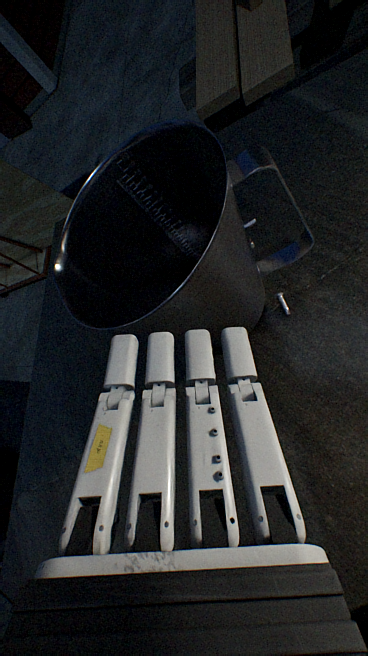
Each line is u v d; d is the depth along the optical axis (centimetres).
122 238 21.8
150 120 178.3
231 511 6.9
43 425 42.8
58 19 307.4
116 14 248.1
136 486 7.5
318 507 20.3
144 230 22.7
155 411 9.3
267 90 39.1
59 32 307.1
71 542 6.6
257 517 6.8
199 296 12.9
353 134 25.0
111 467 7.9
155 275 26.5
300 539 6.5
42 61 279.4
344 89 26.5
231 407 9.8
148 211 21.3
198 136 13.4
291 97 29.8
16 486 43.3
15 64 272.8
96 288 19.6
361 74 25.8
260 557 5.5
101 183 18.0
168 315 12.8
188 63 52.5
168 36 188.5
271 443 8.2
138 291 24.4
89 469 7.9
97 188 18.2
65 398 41.1
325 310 23.1
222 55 43.8
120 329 13.7
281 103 30.4
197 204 20.6
